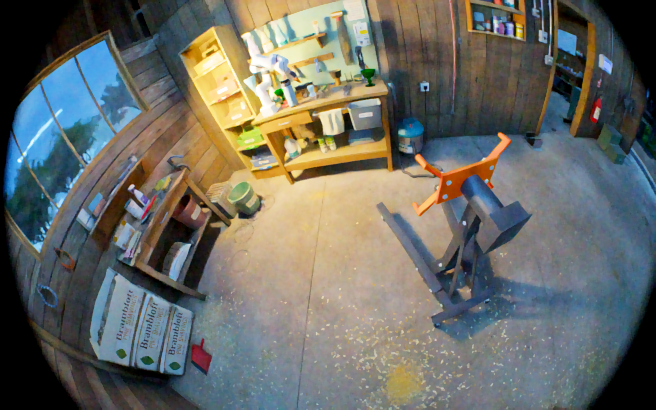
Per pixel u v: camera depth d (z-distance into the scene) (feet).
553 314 2.129
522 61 3.706
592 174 3.402
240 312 4.472
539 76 3.793
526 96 4.657
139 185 4.323
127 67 3.067
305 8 3.887
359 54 4.359
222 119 6.127
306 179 7.352
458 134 6.749
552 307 2.248
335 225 5.657
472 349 2.629
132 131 3.921
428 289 3.827
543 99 4.405
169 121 5.450
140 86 3.862
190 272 5.771
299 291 4.587
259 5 3.692
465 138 6.693
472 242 4.168
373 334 3.518
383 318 3.697
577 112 4.072
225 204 6.592
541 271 2.930
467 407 1.770
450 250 3.163
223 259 5.826
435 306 3.531
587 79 2.454
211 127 7.263
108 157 3.123
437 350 2.898
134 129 3.989
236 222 6.830
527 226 3.796
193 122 6.681
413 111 6.333
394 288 4.077
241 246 6.009
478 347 2.602
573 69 5.190
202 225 5.744
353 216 5.703
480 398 1.793
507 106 5.274
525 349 2.035
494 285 3.312
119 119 49.160
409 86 5.633
